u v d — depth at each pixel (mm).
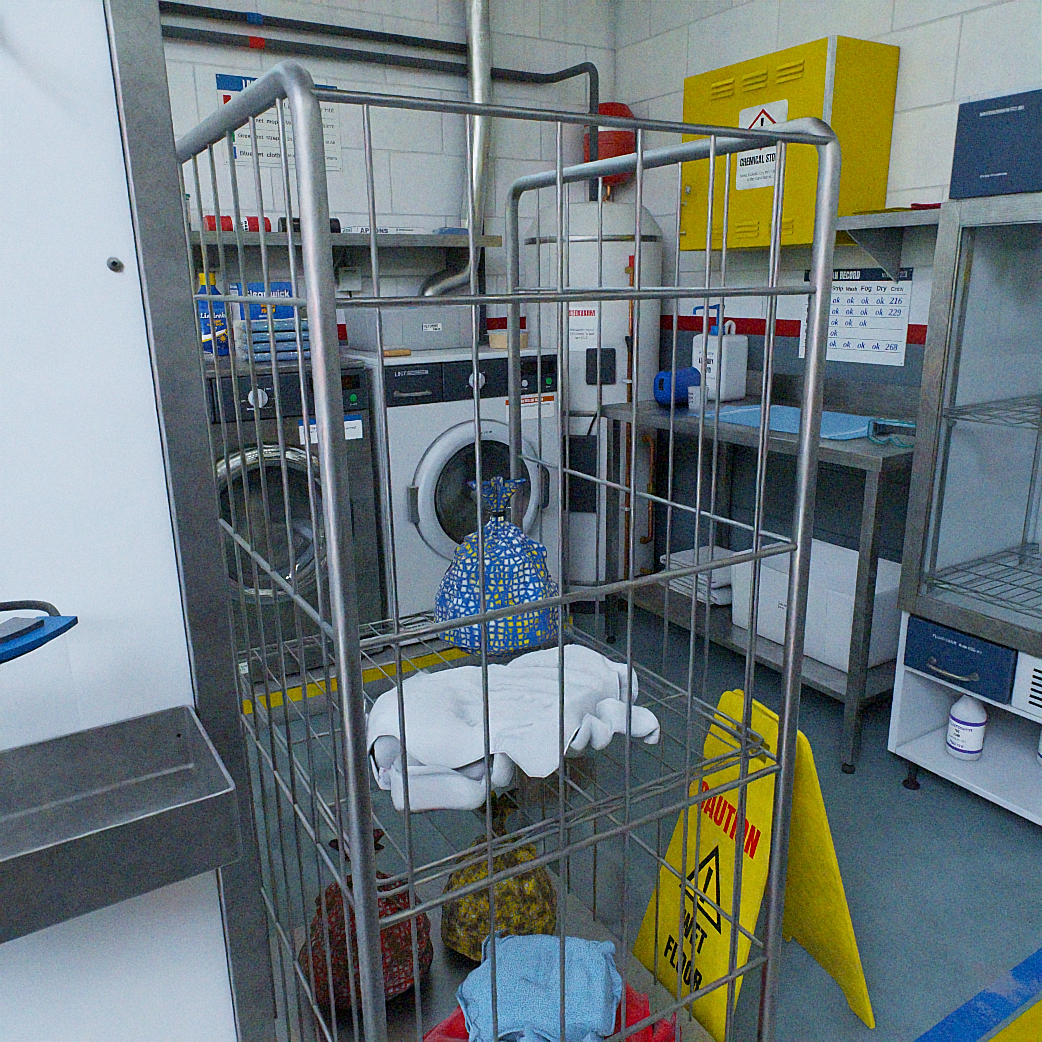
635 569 3575
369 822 825
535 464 3038
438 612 1407
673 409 1230
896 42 2616
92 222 737
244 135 2978
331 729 866
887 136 2660
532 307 3385
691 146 1108
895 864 2047
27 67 690
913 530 2146
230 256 3043
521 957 1285
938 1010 1642
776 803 1152
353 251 3268
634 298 852
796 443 2357
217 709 877
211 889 930
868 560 2246
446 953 1572
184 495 814
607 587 917
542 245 3265
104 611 810
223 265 970
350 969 944
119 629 821
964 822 2200
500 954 1292
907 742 2346
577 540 3493
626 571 3501
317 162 665
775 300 1039
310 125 656
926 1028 1603
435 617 1433
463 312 3075
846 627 2480
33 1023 861
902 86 2621
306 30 2977
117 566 808
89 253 740
